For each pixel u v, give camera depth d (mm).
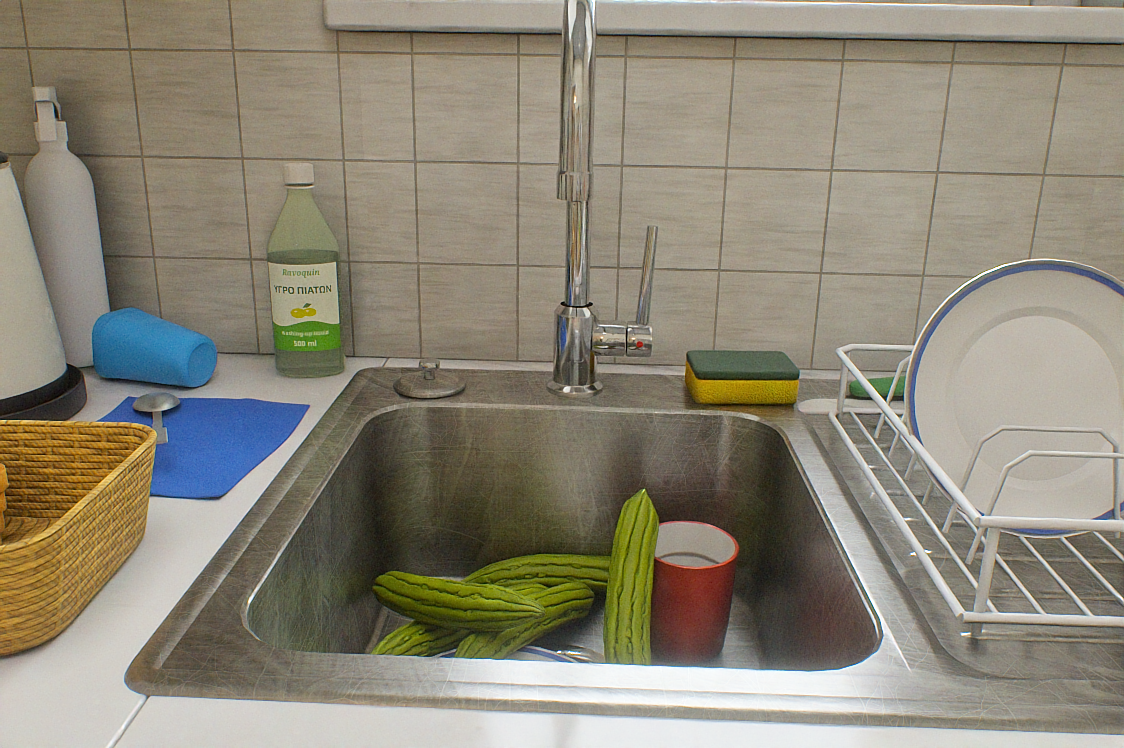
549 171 904
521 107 887
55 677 464
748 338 947
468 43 871
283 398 850
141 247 945
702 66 868
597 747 423
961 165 886
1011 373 610
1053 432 609
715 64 867
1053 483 608
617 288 937
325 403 840
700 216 911
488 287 942
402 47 874
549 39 867
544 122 890
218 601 527
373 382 889
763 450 815
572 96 609
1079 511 601
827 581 617
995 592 557
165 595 536
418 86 885
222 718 437
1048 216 897
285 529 609
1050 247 906
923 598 553
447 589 714
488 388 878
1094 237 901
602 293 939
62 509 606
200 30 877
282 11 869
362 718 439
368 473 801
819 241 914
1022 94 864
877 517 652
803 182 897
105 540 527
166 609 523
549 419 838
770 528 795
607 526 860
